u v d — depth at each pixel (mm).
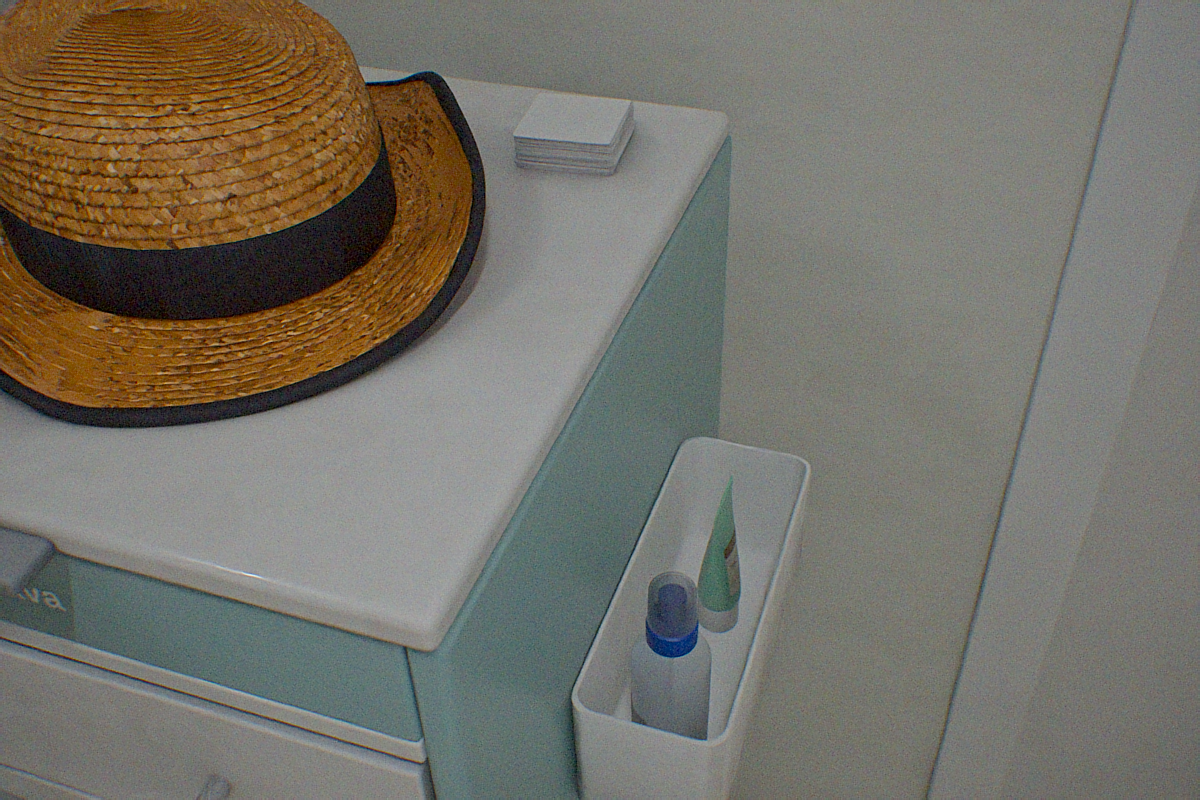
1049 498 801
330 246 499
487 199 574
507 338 486
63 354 469
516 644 456
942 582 897
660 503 642
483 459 430
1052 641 1051
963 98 667
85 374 464
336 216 497
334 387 464
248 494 419
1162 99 620
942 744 994
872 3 651
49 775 548
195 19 477
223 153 458
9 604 462
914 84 671
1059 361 735
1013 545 837
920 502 857
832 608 954
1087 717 1095
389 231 540
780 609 639
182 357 473
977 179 693
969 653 917
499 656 439
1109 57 628
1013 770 1174
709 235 648
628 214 560
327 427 446
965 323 754
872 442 838
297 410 454
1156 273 679
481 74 760
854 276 760
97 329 481
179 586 412
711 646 668
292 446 438
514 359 475
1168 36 600
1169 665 1023
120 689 471
